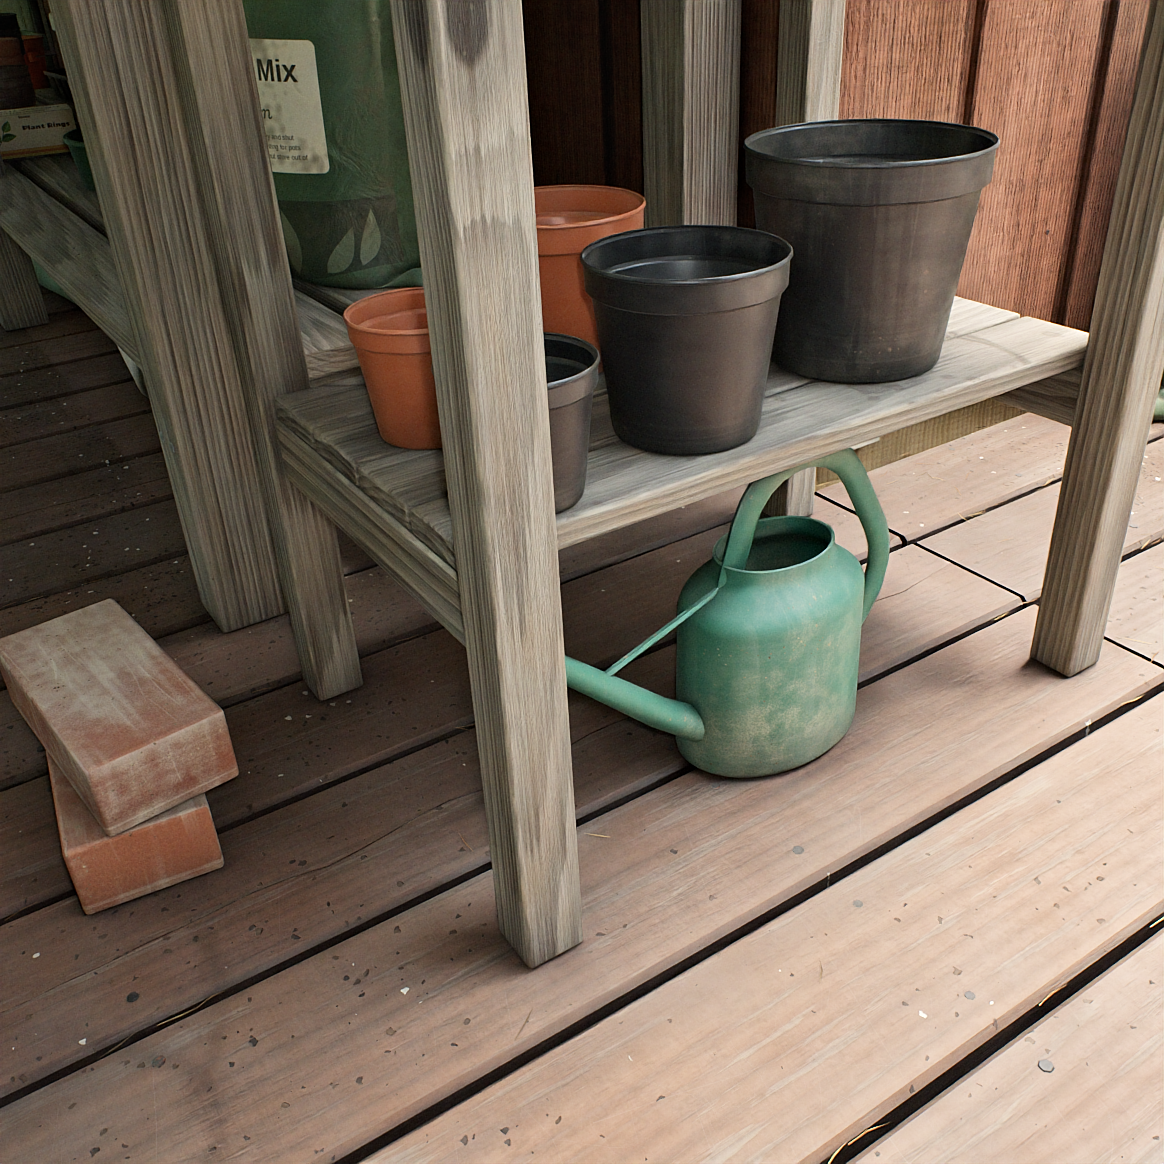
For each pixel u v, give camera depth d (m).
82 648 0.821
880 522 0.869
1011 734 0.869
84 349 1.784
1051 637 0.925
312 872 0.777
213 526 0.993
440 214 0.474
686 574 1.100
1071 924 0.708
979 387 0.776
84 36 0.792
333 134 1.070
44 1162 0.601
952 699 0.910
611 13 1.278
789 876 0.753
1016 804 0.803
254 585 1.038
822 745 0.845
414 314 0.739
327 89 1.050
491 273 0.485
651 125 1.133
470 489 0.538
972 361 0.803
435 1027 0.663
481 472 0.524
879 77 1.123
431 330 0.518
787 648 0.782
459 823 0.812
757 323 0.648
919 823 0.798
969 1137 0.590
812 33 0.941
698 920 0.724
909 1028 0.648
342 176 1.090
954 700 0.909
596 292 0.651
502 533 0.544
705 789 0.831
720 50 1.080
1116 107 1.341
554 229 0.737
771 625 0.773
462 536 0.565
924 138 0.805
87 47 0.796
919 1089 0.619
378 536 0.701
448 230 0.472
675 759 0.862
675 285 0.617
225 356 0.938
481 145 0.459
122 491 1.323
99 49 0.800
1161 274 0.762
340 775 0.869
